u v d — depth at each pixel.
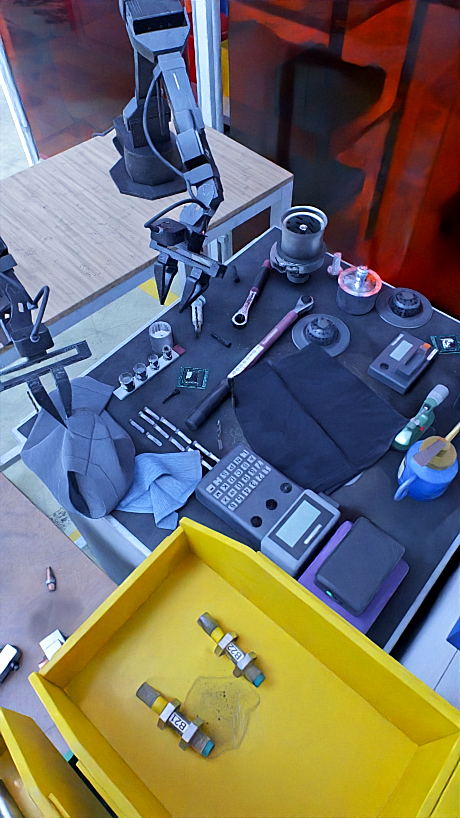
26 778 0.205
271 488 0.829
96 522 0.963
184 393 0.992
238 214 1.259
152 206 1.244
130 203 1.252
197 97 1.888
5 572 0.908
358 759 0.259
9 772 0.262
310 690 0.277
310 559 0.793
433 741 0.239
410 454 0.834
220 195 0.948
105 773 0.201
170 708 0.264
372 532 0.730
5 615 0.868
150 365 1.003
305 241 1.041
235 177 1.307
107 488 0.841
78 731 0.223
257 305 1.117
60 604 0.877
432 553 0.818
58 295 1.082
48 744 0.262
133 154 1.226
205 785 0.256
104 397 0.980
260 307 1.114
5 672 0.811
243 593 0.303
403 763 0.258
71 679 0.284
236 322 1.066
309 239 1.038
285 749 0.263
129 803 0.195
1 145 3.296
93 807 0.239
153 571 0.294
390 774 0.255
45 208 1.243
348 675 0.264
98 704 0.278
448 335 1.065
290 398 0.962
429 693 0.212
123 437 0.901
